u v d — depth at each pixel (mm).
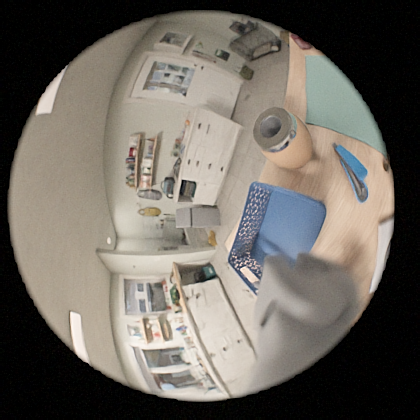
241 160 1645
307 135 120
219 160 1726
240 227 308
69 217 679
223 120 1348
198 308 1335
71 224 711
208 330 1005
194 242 2319
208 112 1218
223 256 1979
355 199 70
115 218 2248
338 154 95
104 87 528
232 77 1194
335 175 121
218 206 2257
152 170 1894
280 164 200
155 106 1310
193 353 766
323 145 135
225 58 815
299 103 152
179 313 1529
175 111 1481
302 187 216
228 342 802
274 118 154
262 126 183
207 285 1766
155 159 1894
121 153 1572
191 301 1425
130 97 1026
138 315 1245
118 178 1803
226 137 1529
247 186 1537
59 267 332
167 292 1931
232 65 980
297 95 143
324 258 54
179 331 1112
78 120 456
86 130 700
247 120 1423
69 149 511
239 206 1688
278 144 152
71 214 723
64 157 466
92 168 1157
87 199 1121
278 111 132
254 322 65
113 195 1940
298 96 142
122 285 1598
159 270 2093
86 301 535
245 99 1358
